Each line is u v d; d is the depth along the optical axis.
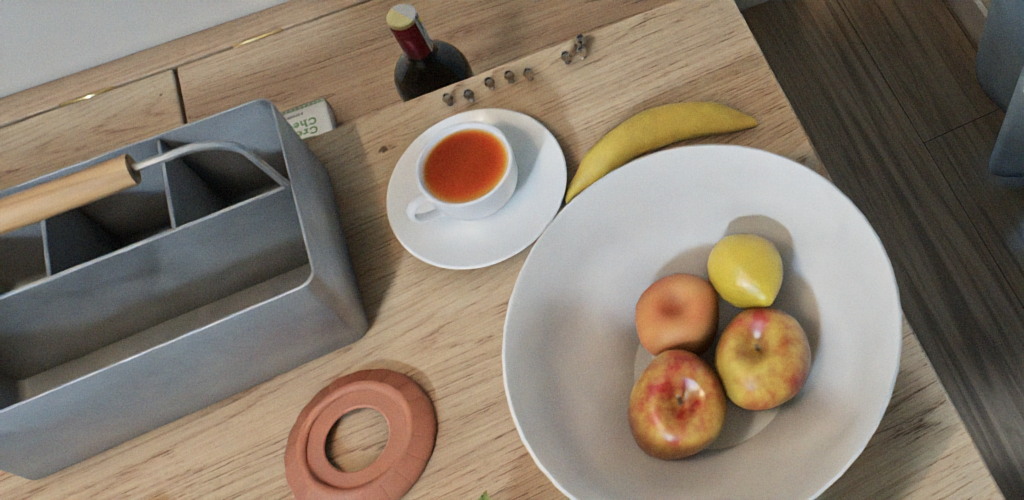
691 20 1.043
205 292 0.846
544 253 0.793
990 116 1.873
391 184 0.909
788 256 0.875
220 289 0.853
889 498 0.809
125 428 0.783
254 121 0.848
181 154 0.710
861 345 0.817
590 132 0.969
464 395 0.835
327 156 0.942
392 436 0.802
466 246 0.892
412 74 1.099
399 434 0.803
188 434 0.808
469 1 1.413
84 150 1.265
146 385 0.752
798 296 0.870
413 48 1.069
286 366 0.826
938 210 1.768
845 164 1.806
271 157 0.891
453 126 0.895
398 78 1.108
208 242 0.799
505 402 0.834
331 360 0.844
